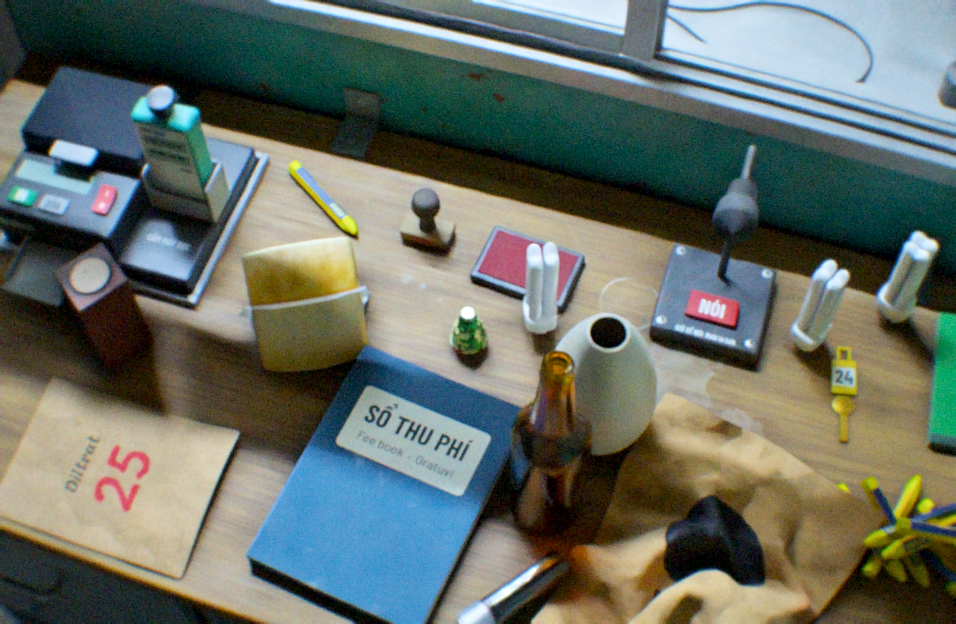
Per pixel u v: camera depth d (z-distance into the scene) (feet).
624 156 4.477
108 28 4.741
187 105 4.770
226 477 3.998
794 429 4.079
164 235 4.340
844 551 3.808
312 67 4.586
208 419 4.101
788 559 3.815
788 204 4.411
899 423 4.086
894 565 3.721
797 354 4.219
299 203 4.533
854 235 4.433
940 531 3.692
